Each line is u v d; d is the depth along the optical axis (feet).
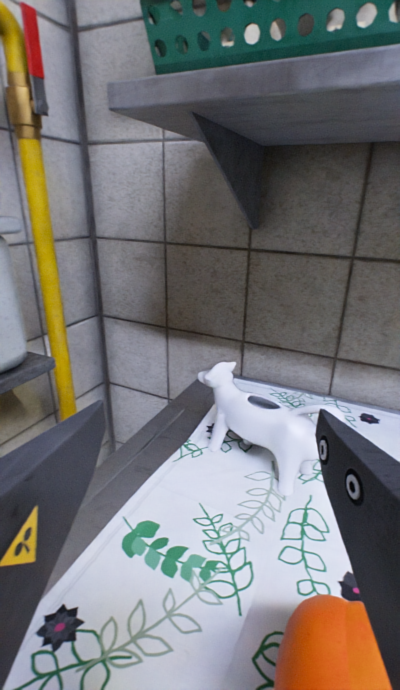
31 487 0.246
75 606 0.887
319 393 1.939
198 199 1.860
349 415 1.724
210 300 2.029
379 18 0.814
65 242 2.065
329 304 1.761
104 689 0.738
